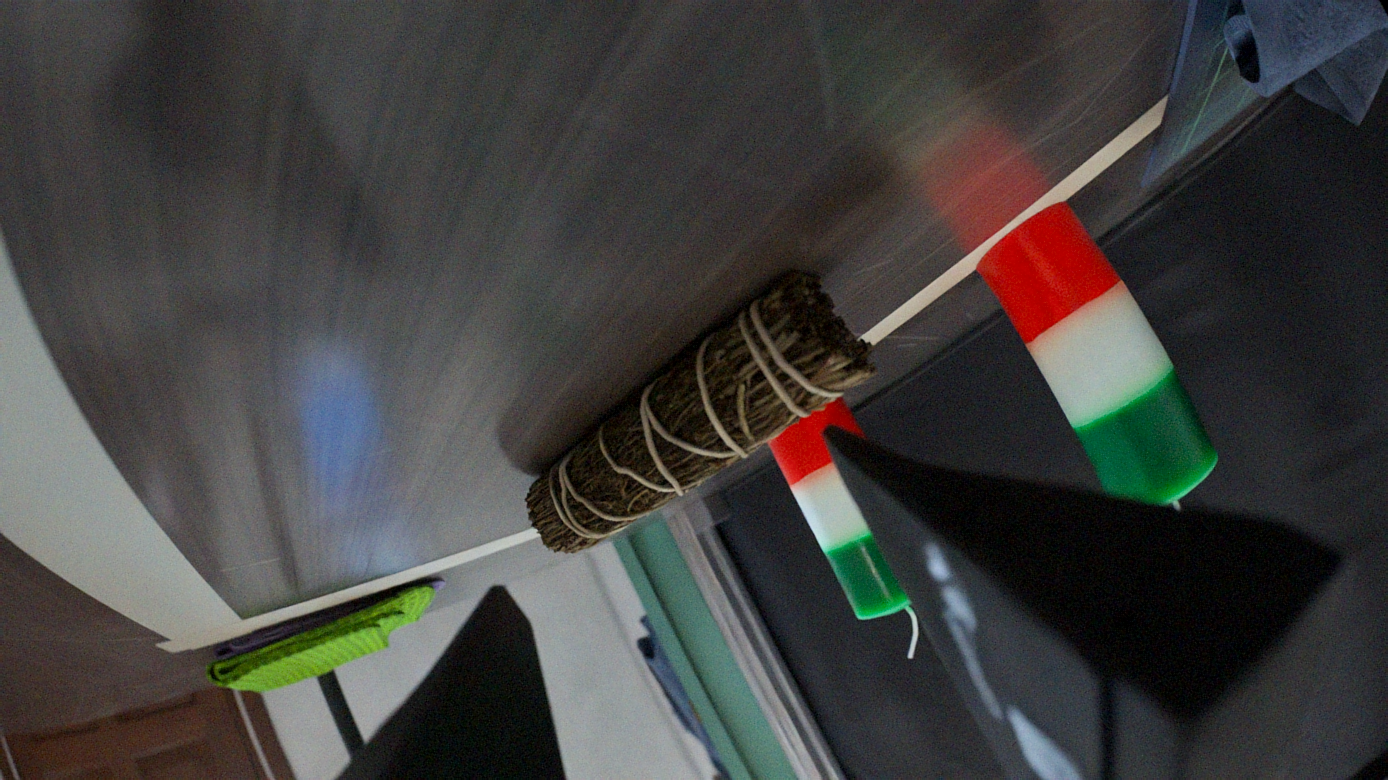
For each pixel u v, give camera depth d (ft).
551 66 0.165
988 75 0.281
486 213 0.218
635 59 0.179
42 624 0.274
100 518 0.228
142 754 3.050
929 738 1.726
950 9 0.212
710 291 0.404
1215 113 0.556
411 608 0.986
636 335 0.414
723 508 2.212
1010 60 0.272
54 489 0.179
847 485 0.305
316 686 4.674
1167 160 0.689
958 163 0.386
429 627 5.821
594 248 0.282
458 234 0.221
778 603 2.162
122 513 0.240
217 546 0.363
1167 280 1.047
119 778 2.708
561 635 6.799
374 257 0.205
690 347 0.496
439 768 0.205
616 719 6.588
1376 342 0.616
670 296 0.380
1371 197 0.552
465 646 0.269
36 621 0.262
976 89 0.292
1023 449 1.404
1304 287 0.777
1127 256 1.119
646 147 0.228
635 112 0.205
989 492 0.176
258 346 0.208
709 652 3.429
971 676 0.206
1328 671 0.696
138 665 0.556
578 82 0.178
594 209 0.252
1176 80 0.382
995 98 0.311
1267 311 0.857
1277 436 0.866
